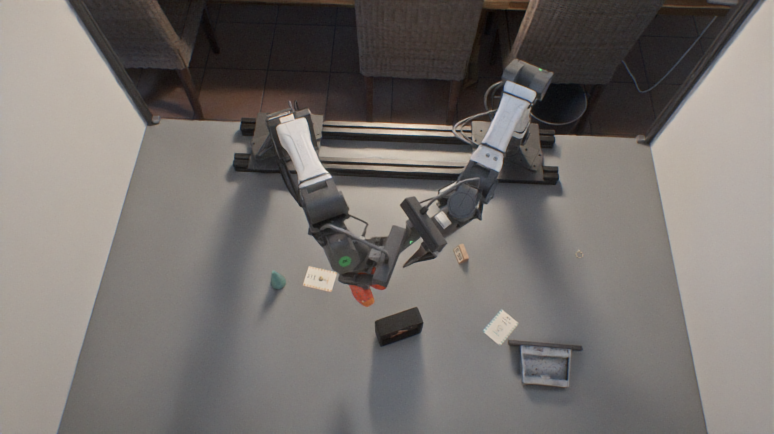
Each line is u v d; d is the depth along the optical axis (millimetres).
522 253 1479
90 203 1380
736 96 1224
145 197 1557
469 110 2755
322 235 1031
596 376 1335
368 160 1563
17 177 1109
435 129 1611
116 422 1290
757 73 1155
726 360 1218
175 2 2440
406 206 1118
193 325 1393
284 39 2968
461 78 2394
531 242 1493
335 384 1328
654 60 2898
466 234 1504
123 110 1524
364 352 1362
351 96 2796
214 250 1484
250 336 1380
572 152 1622
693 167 1388
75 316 1336
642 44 2947
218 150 1627
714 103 1308
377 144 1635
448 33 2111
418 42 2171
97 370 1344
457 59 2284
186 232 1508
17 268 1121
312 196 1031
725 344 1224
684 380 1330
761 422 1095
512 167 1545
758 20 1159
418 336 1379
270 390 1322
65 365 1303
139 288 1437
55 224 1241
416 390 1321
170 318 1401
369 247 1134
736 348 1185
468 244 1491
